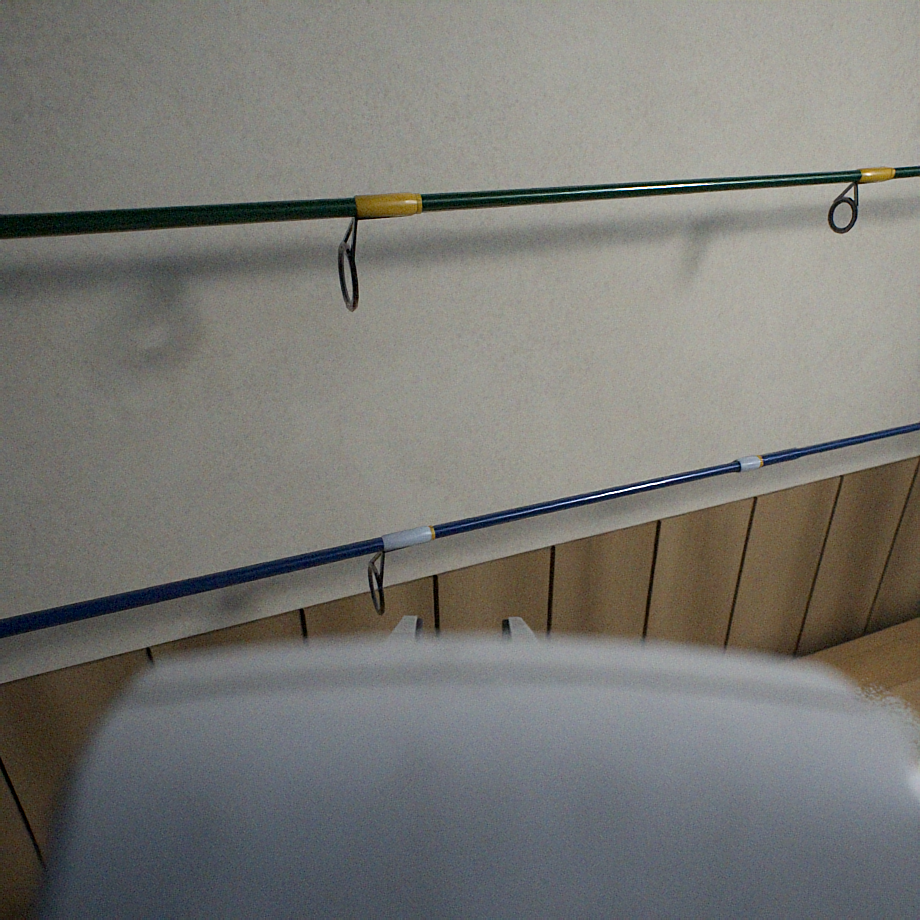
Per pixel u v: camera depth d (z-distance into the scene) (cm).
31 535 38.4
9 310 33.5
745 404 54.2
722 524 59.2
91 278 34.2
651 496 54.8
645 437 51.9
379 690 5.2
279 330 38.6
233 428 40.0
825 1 42.3
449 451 46.1
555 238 42.4
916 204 51.9
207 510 41.6
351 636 49.6
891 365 58.5
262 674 5.6
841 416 58.9
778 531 62.3
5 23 29.4
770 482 59.2
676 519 56.9
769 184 36.9
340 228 37.5
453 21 35.3
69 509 38.6
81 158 32.0
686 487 55.8
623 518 54.7
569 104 39.2
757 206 46.8
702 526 58.4
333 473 43.6
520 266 42.3
